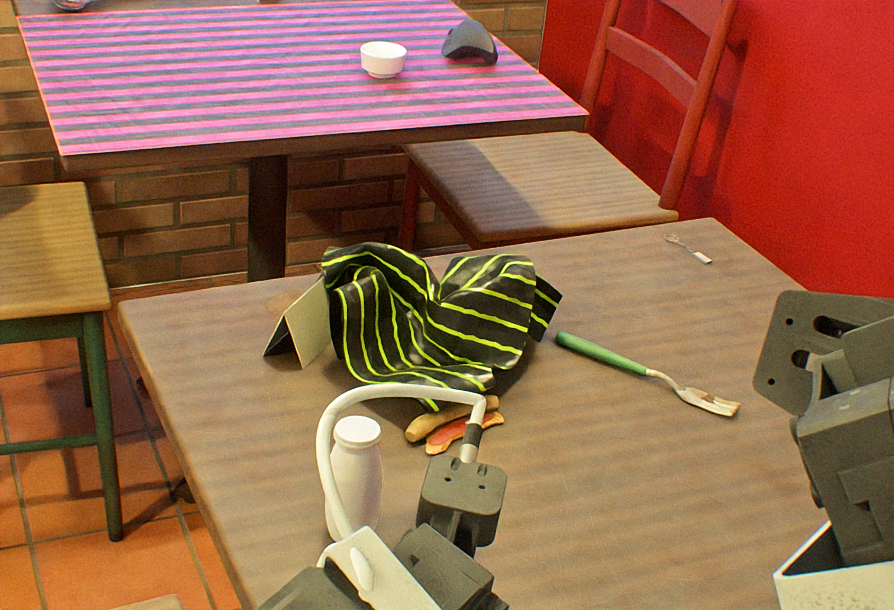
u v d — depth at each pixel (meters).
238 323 1.257
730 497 1.084
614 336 1.299
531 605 0.949
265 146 1.662
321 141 1.689
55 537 2.054
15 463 2.207
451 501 0.709
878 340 0.397
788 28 2.070
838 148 1.998
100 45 1.903
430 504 0.707
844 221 2.008
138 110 1.698
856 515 0.356
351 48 1.984
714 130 2.300
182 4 2.106
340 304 1.195
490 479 0.730
